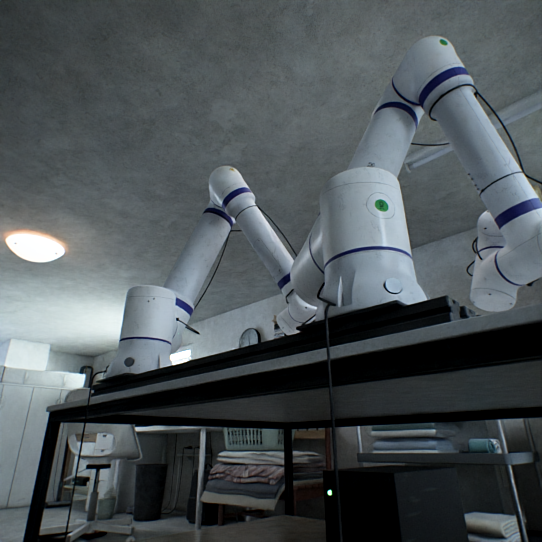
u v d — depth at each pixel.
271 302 4.265
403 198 2.598
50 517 3.494
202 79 1.743
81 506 4.138
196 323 5.135
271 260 1.398
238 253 3.315
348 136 2.072
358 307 0.601
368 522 0.966
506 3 1.454
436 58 0.989
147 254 3.316
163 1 1.437
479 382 0.858
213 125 1.993
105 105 1.870
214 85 1.772
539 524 2.224
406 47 1.612
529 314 0.439
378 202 0.690
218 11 1.471
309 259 0.830
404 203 2.652
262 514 3.033
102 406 1.151
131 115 1.928
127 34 1.550
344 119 1.964
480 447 1.852
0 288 3.988
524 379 0.824
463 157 0.961
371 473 0.995
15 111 1.898
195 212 2.730
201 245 1.523
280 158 2.226
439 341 0.513
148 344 1.171
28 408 4.406
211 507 3.094
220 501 2.586
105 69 1.692
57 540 2.617
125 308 1.238
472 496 2.176
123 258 3.382
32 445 4.336
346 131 2.039
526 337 0.445
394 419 1.814
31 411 4.419
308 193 2.537
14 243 2.966
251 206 1.468
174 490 3.933
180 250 3.254
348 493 1.023
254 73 1.717
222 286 3.993
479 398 1.156
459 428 2.318
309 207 2.686
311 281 0.863
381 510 0.952
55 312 4.707
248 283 3.926
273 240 1.419
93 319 4.977
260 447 2.736
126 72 1.707
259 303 4.395
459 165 2.296
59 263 3.462
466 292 2.868
